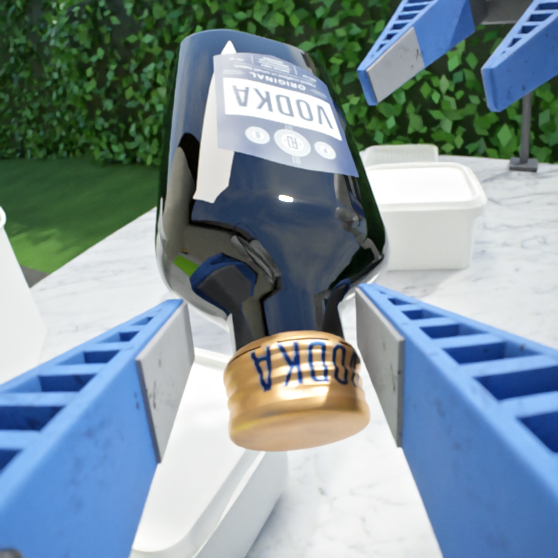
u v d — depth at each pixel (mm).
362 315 100
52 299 693
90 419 51
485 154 2656
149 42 3527
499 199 757
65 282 737
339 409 85
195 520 233
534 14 143
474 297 531
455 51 2381
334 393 87
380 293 97
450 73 2511
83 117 4875
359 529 312
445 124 2631
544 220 668
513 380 51
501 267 576
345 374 92
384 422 397
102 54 3775
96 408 53
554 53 142
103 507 51
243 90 129
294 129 125
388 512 320
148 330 82
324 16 2701
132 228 894
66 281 740
